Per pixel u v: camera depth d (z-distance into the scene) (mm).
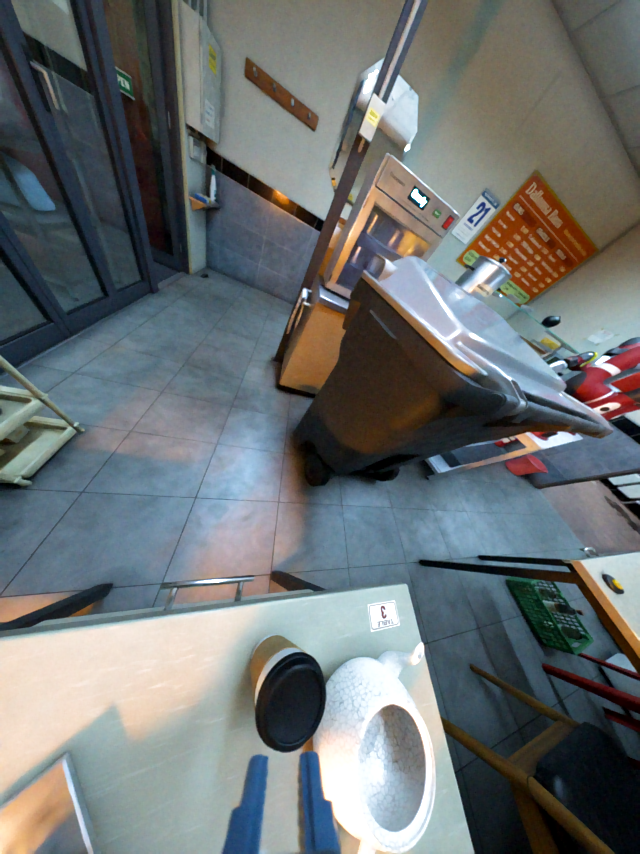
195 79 1374
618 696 918
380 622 329
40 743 172
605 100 1675
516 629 1196
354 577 1013
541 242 2503
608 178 2066
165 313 1716
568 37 1475
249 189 2087
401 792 210
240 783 197
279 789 203
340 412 850
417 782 208
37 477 776
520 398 356
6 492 720
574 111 1735
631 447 1985
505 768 557
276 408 1541
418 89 1638
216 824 180
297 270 2724
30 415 682
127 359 1275
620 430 2069
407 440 708
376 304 600
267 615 280
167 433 1085
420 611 1039
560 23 1435
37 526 700
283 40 1469
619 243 2458
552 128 1806
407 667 307
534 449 1171
